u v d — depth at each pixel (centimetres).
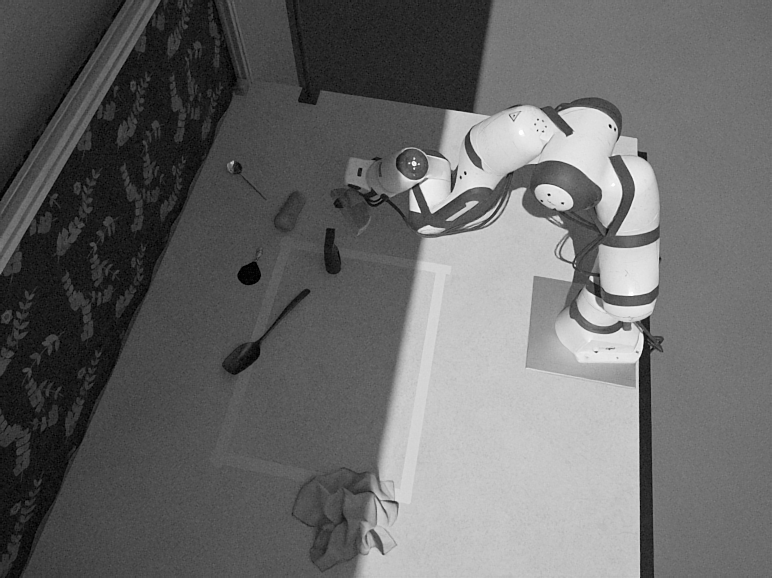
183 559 126.5
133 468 135.2
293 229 166.9
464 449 138.5
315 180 175.2
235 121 185.7
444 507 132.3
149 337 150.6
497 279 160.2
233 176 175.4
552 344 150.3
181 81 155.6
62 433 129.9
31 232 110.2
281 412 141.9
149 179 149.4
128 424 140.0
